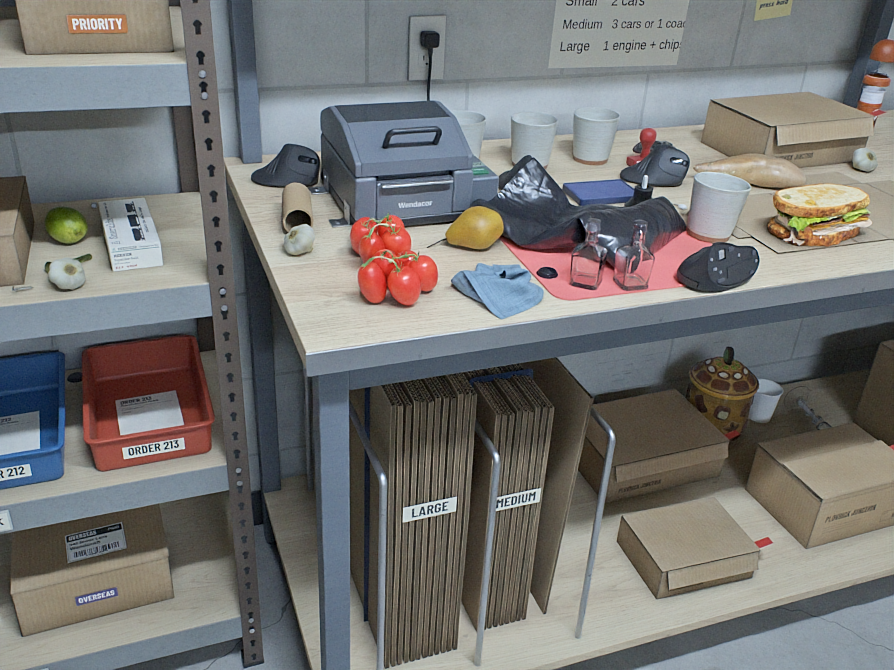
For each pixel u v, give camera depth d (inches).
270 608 72.97
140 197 61.93
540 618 65.38
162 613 65.09
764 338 93.24
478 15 65.15
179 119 60.67
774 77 77.22
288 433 77.67
